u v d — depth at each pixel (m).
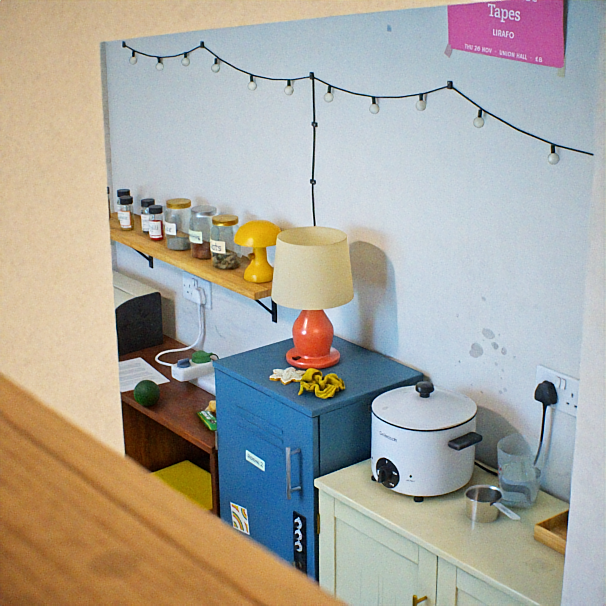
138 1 1.003
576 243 2.574
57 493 0.365
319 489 2.861
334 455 2.892
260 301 3.442
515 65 2.599
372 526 2.731
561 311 2.648
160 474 3.704
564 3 2.458
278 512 3.019
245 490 3.117
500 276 2.770
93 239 1.035
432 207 2.895
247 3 1.070
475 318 2.862
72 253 1.026
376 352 3.172
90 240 1.033
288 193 3.320
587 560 2.083
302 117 3.203
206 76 3.505
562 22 2.458
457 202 2.827
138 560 0.330
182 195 3.737
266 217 3.422
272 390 2.924
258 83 3.320
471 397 2.929
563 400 2.684
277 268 2.982
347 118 3.065
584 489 2.055
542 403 2.714
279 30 3.200
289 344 3.198
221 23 1.058
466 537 2.590
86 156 1.011
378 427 2.751
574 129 2.512
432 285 2.953
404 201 2.967
